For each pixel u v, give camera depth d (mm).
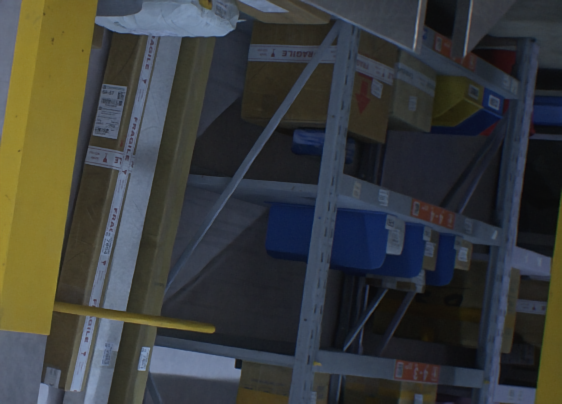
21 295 2837
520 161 4947
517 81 4864
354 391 4692
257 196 4316
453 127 4807
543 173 6238
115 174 3785
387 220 4229
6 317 2806
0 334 2801
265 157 4679
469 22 758
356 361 4064
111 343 3899
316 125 4113
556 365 2204
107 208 3782
